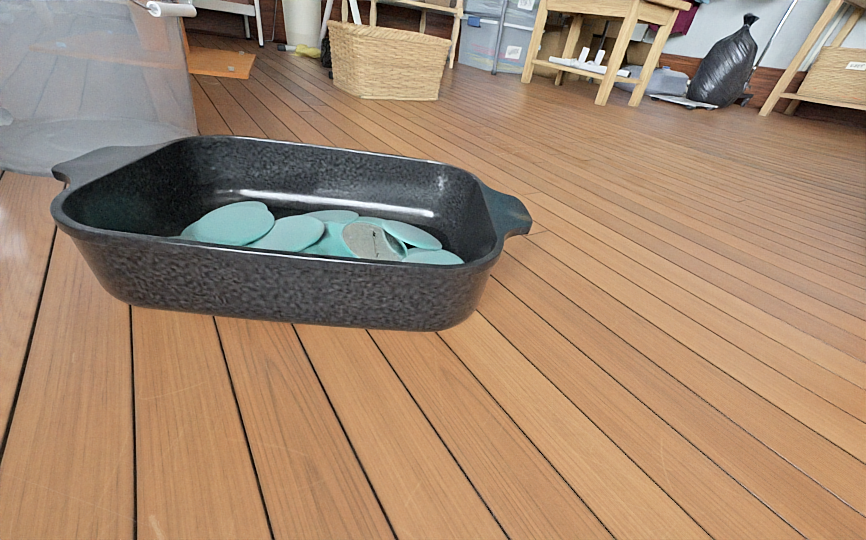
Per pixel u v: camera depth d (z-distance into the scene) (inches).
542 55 106.49
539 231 22.38
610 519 9.31
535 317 15.55
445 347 13.39
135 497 8.33
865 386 14.96
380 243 16.37
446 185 19.80
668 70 105.62
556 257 20.03
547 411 11.72
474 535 8.59
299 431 10.03
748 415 12.80
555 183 30.21
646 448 11.13
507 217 15.00
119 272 11.24
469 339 13.90
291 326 13.17
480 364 12.96
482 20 93.76
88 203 12.48
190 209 17.74
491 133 41.23
